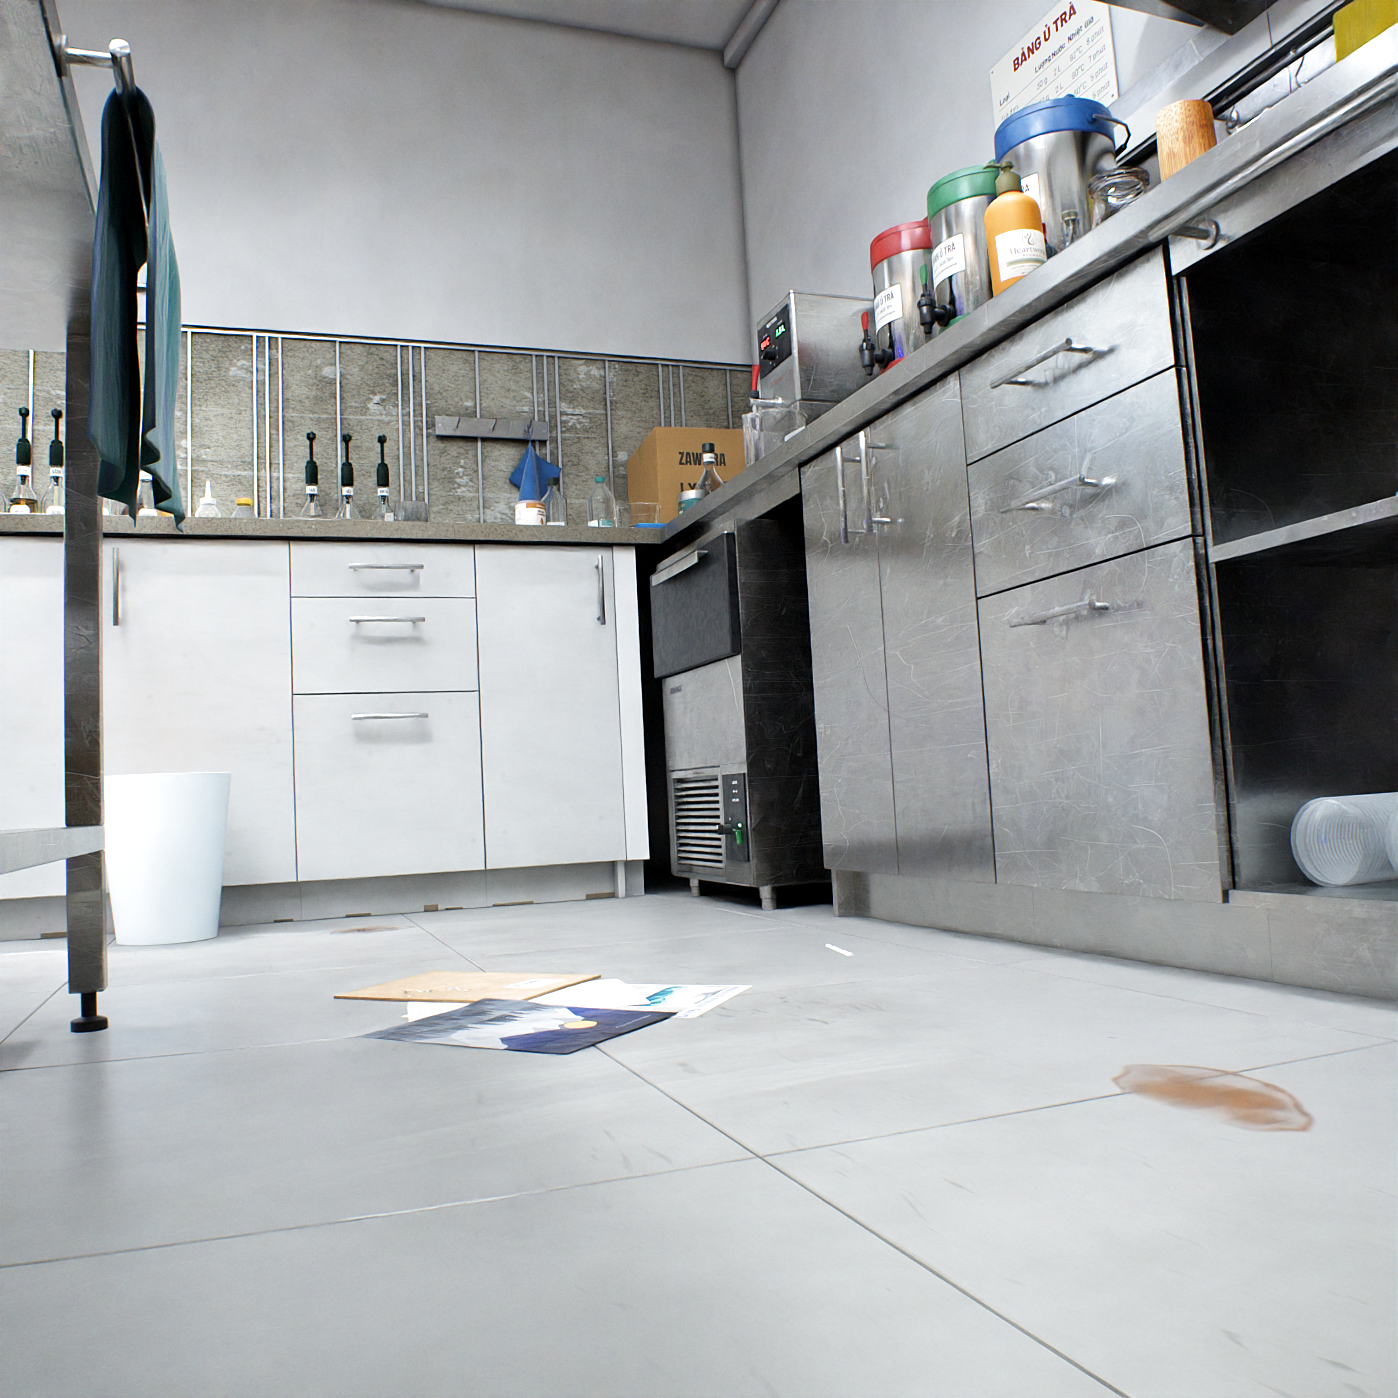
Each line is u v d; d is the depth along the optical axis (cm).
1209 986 132.0
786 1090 97.5
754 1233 66.0
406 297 365.7
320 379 355.3
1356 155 112.4
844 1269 60.3
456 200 374.1
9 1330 56.1
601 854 287.1
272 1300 59.3
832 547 219.2
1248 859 132.0
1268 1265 57.1
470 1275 61.8
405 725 274.5
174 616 259.9
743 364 402.4
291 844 263.6
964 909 190.2
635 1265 62.3
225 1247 66.9
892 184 313.5
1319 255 143.7
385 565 272.2
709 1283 59.4
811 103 357.1
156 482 118.2
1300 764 136.0
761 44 390.6
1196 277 137.9
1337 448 143.0
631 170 395.5
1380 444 145.6
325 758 267.8
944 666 184.5
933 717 187.8
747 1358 51.1
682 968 168.8
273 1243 67.4
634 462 371.9
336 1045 124.7
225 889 263.1
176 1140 89.9
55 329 142.4
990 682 173.0
